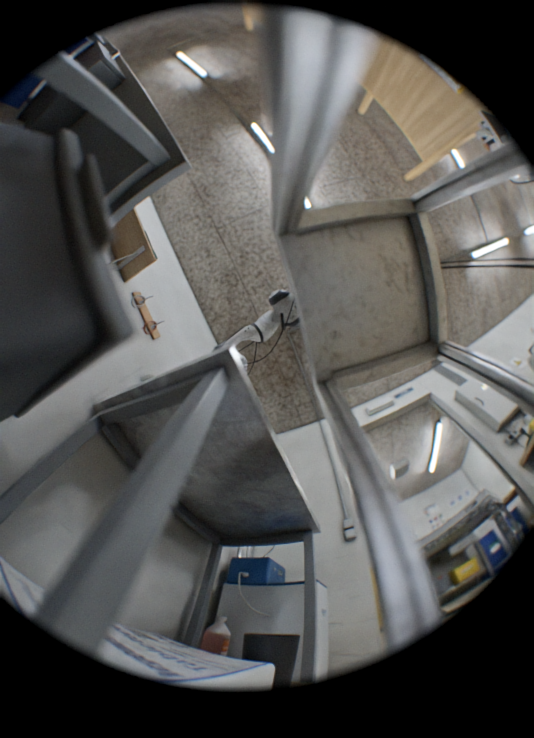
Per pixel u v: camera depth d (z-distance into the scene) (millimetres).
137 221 866
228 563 715
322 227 354
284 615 308
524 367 626
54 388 195
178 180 1592
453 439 1850
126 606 211
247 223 1647
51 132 243
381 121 960
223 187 1568
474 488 1387
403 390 1727
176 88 1125
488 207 864
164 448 196
